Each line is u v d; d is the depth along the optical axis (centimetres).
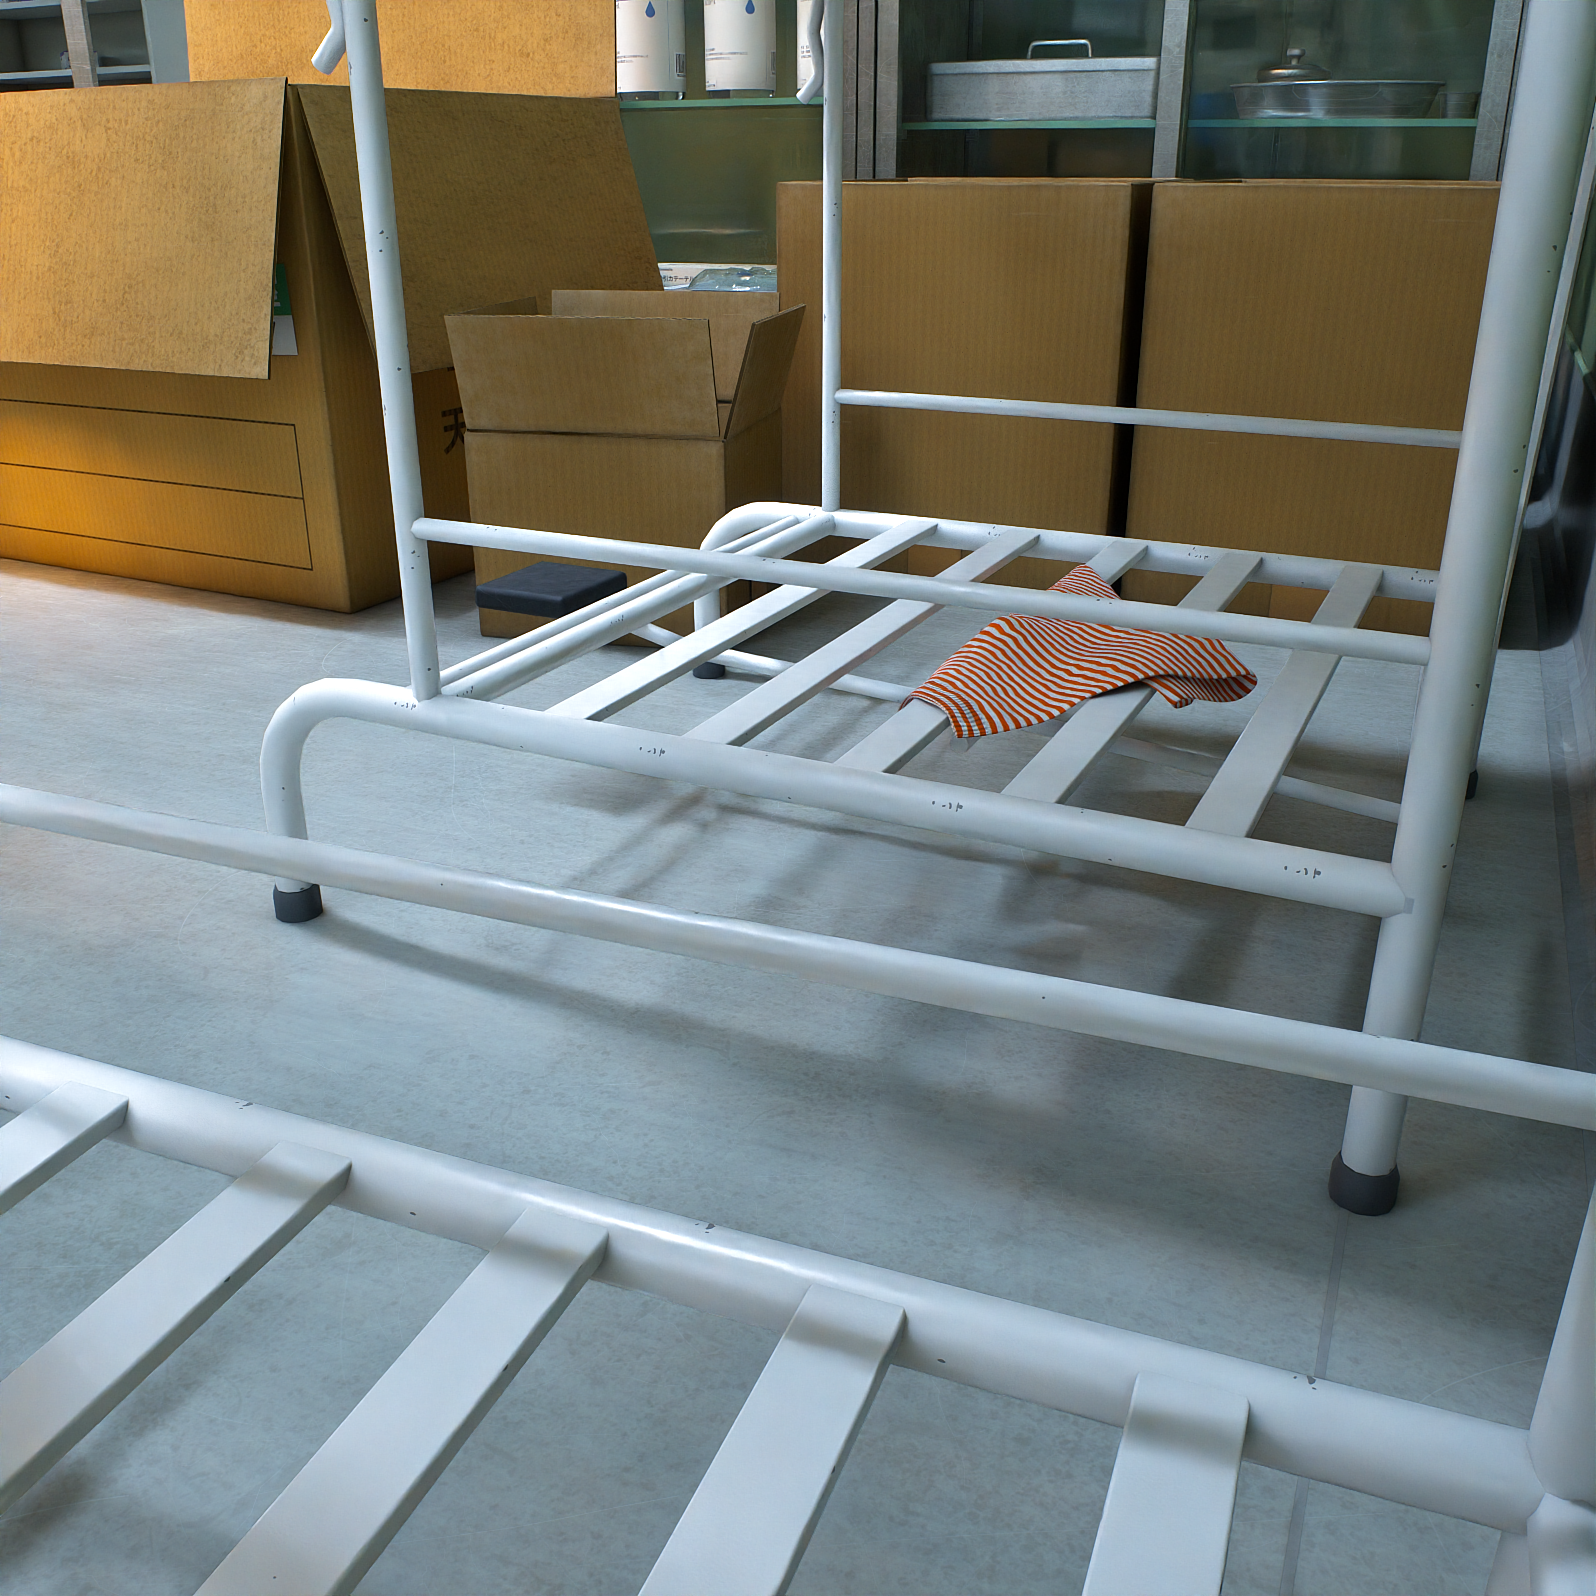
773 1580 25.3
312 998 69.0
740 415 112.4
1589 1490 26.4
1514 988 69.1
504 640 120.5
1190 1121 59.8
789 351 121.6
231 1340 48.8
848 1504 42.8
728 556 57.7
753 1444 28.0
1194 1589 25.0
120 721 103.6
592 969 71.4
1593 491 120.6
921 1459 44.2
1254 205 113.1
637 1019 67.2
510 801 90.2
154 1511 42.5
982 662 70.4
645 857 82.8
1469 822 86.5
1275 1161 57.4
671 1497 43.0
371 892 32.8
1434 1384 46.7
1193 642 72.1
